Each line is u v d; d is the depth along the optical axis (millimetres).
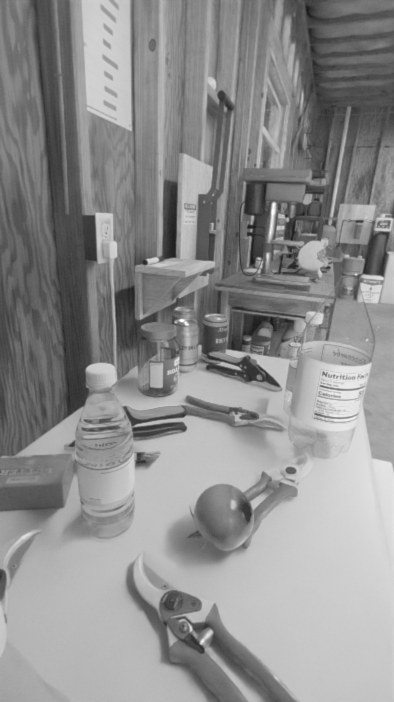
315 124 5994
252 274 2273
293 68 3308
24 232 794
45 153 815
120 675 295
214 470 542
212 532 379
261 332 3018
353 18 3513
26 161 769
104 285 1120
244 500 399
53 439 594
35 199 809
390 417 2434
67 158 808
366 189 6122
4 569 362
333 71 4685
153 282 1116
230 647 307
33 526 429
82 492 399
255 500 488
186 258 1446
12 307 796
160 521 446
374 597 369
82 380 1001
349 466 567
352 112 5852
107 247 849
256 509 450
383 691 294
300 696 288
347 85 5167
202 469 543
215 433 635
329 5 3305
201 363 938
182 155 1265
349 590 374
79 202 833
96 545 409
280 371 915
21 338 835
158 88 1074
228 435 632
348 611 354
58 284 924
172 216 1514
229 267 2408
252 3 1919
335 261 3487
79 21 730
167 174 1408
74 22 718
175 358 735
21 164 759
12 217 758
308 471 533
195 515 398
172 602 335
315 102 5714
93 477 383
